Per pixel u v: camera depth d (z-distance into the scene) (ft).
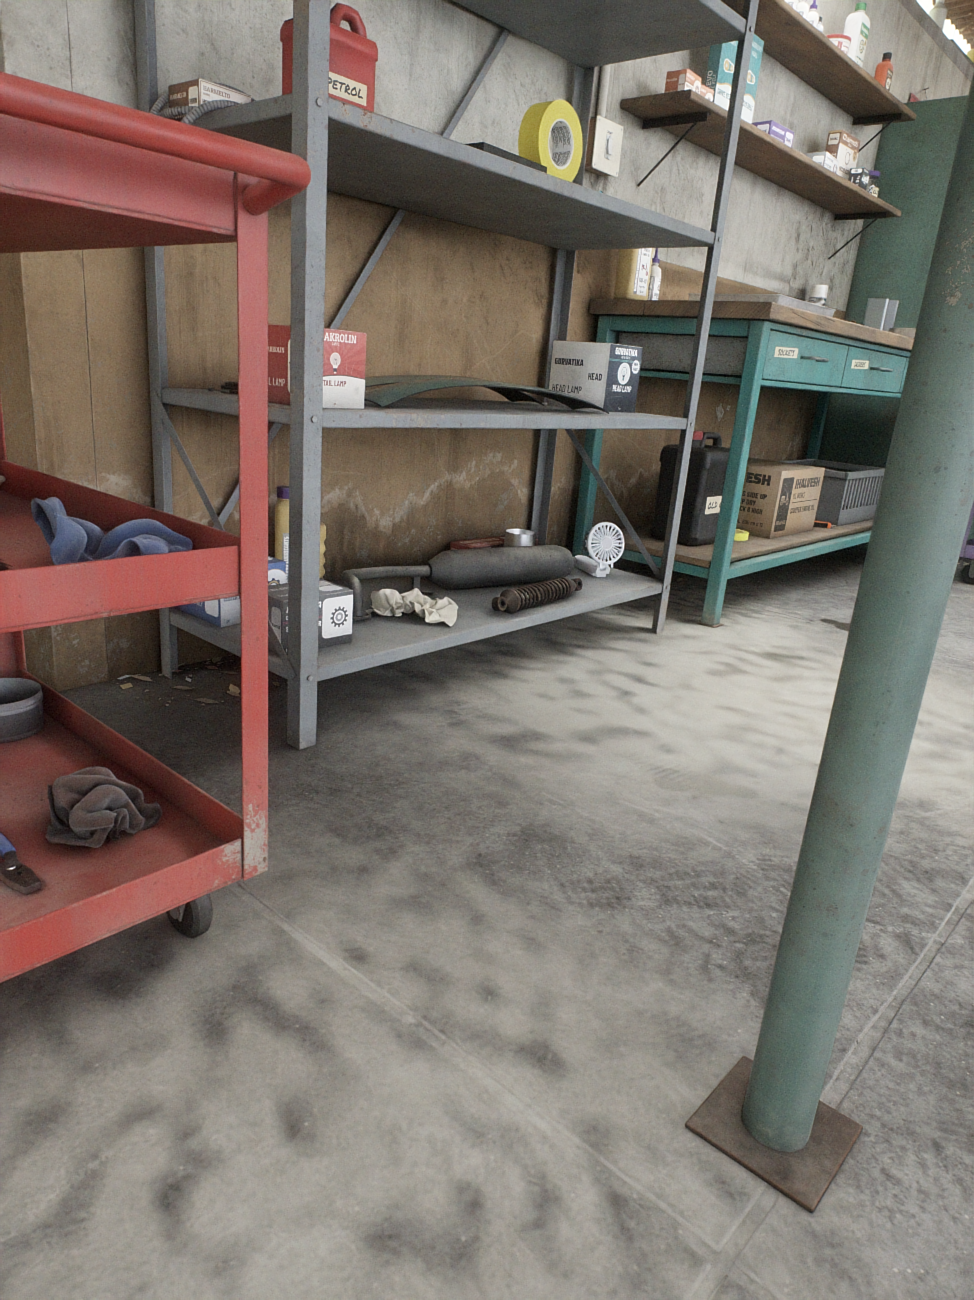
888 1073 2.857
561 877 3.811
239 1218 2.205
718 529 7.727
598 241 6.913
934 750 5.548
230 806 4.170
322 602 4.999
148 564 2.457
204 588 2.612
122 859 3.071
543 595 6.318
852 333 8.359
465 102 6.356
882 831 2.190
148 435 5.315
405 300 6.515
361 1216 2.236
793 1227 2.303
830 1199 2.392
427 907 3.524
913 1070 2.878
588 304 8.143
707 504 8.434
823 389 8.391
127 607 2.444
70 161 2.037
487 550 6.709
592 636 7.363
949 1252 2.271
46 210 2.185
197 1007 2.893
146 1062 2.656
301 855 3.814
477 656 6.615
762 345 7.189
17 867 2.916
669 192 8.618
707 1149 2.517
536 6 5.997
